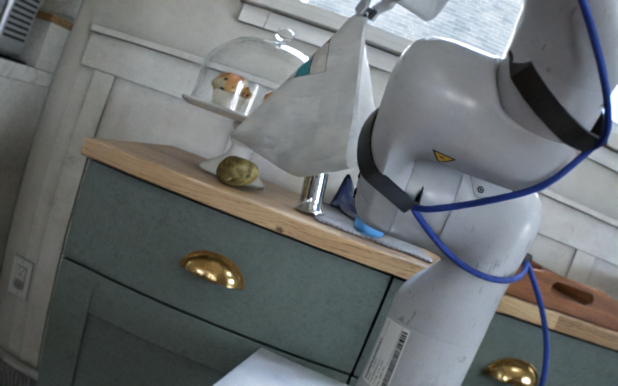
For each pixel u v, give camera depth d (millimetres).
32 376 1239
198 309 783
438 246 425
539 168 357
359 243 752
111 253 786
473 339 441
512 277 428
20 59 1133
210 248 777
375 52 1184
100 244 786
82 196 784
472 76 353
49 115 1247
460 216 431
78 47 1235
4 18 955
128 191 780
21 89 1110
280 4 1161
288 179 1223
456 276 436
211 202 759
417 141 379
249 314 779
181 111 1228
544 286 759
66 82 1241
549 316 742
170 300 784
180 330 786
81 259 789
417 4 750
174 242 780
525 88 321
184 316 785
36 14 1120
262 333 780
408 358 442
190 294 782
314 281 772
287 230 755
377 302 769
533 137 340
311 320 775
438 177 437
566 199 1167
